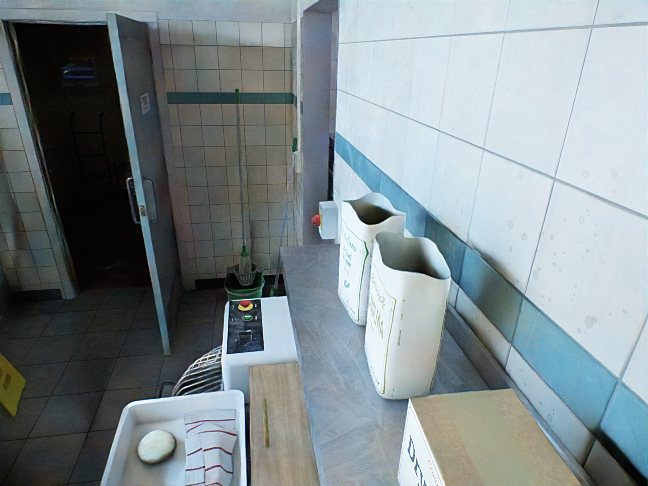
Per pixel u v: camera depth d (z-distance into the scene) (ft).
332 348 2.130
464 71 2.031
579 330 1.386
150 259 7.898
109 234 14.619
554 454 1.132
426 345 1.680
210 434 3.424
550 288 1.517
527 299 1.661
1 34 8.144
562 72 1.396
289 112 9.888
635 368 1.179
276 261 11.488
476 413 1.259
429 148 2.481
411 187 2.792
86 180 17.698
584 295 1.358
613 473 1.270
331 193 9.789
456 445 1.154
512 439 1.174
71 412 7.428
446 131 2.252
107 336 9.442
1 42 8.199
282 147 10.207
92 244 13.839
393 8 2.938
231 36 8.986
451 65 2.156
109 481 2.989
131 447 3.467
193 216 10.518
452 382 1.927
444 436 1.181
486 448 1.145
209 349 9.141
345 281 2.388
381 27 3.204
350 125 4.353
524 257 1.657
